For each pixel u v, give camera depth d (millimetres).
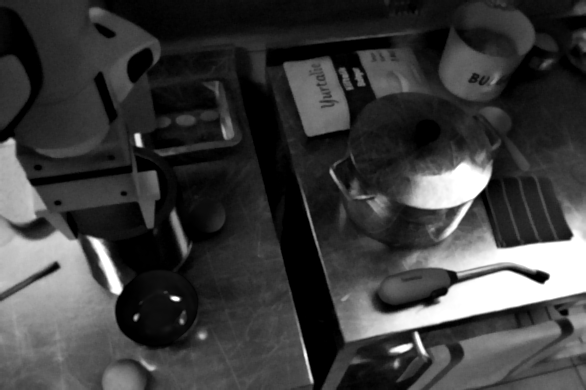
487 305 913
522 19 1082
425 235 909
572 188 1043
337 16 1087
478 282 931
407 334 900
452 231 975
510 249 968
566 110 1138
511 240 968
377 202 864
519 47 1106
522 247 972
